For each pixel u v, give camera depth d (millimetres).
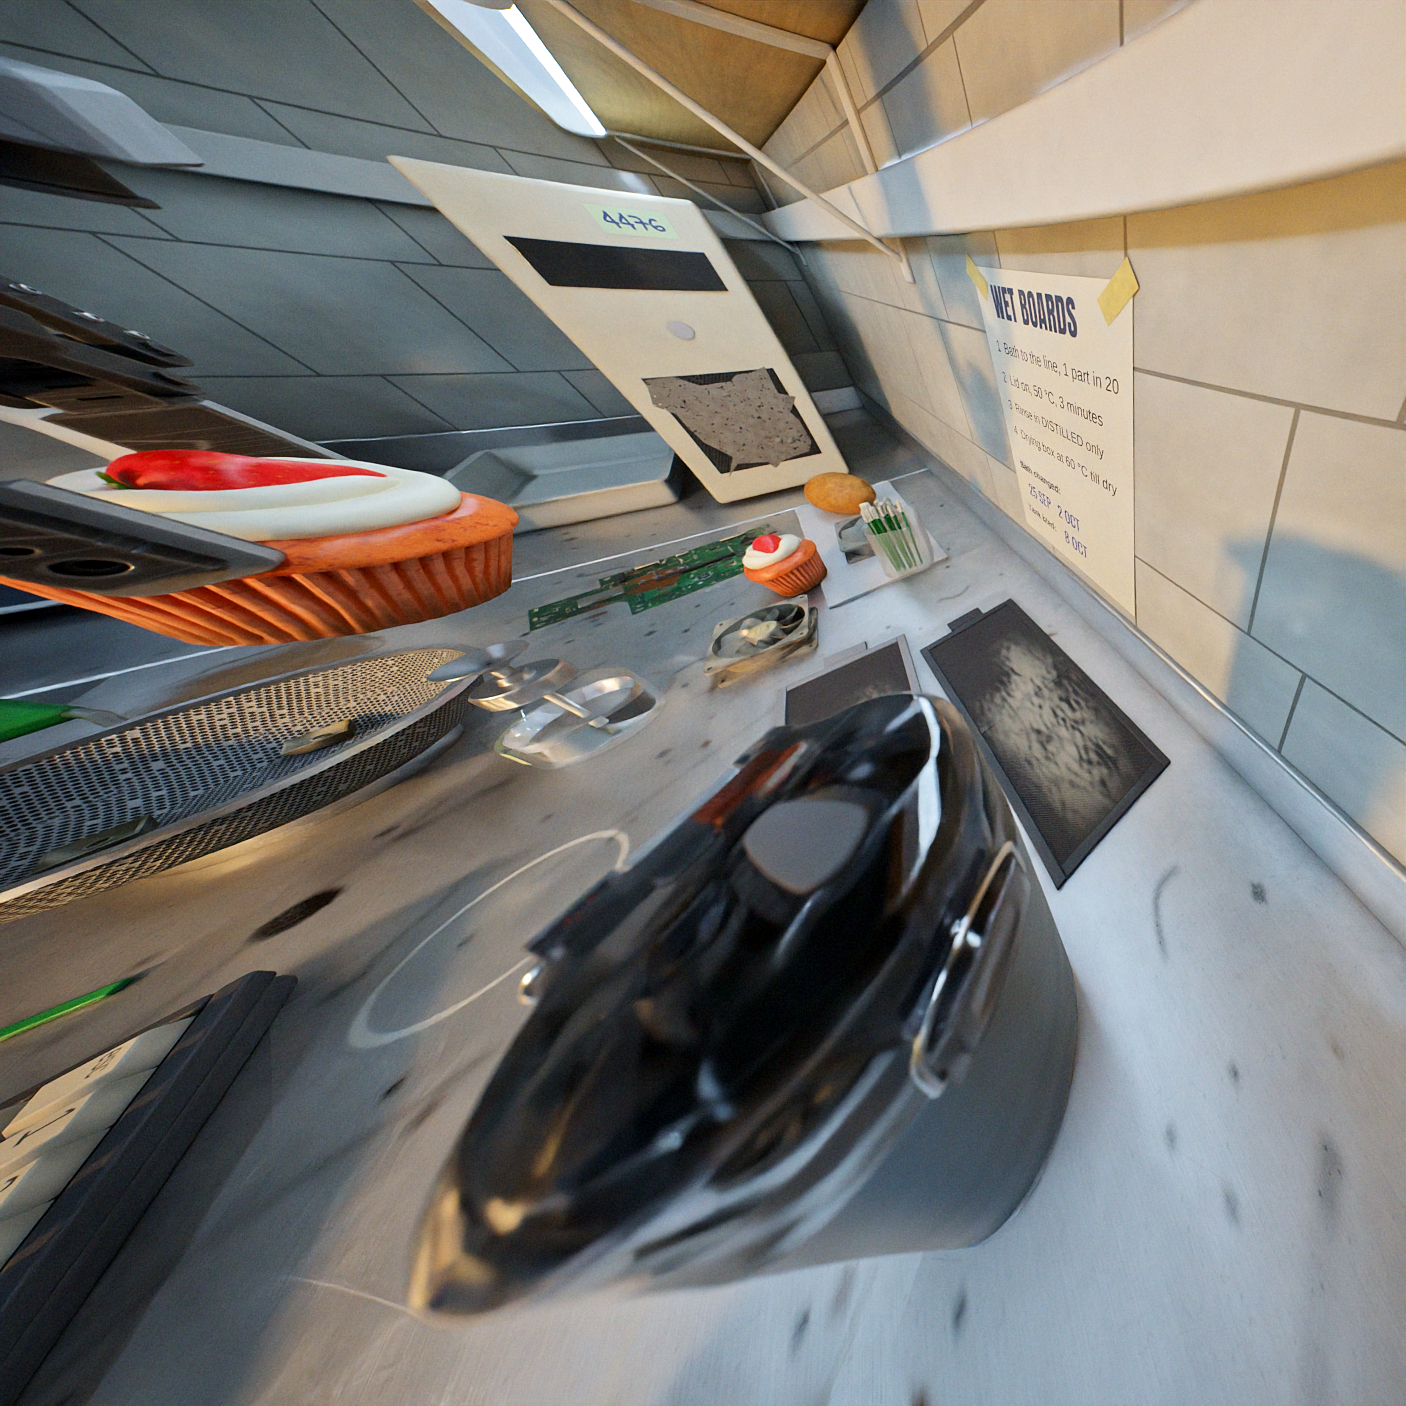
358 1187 261
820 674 442
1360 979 258
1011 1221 217
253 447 246
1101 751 355
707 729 410
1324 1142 225
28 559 190
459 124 815
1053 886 291
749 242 993
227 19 744
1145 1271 209
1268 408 188
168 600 217
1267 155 131
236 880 373
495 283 872
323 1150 272
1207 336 198
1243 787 330
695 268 627
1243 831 308
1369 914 276
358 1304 240
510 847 357
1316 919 274
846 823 97
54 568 193
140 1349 248
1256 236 165
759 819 104
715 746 395
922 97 314
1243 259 171
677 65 471
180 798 409
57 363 222
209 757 421
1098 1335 203
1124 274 223
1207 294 190
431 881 349
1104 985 257
